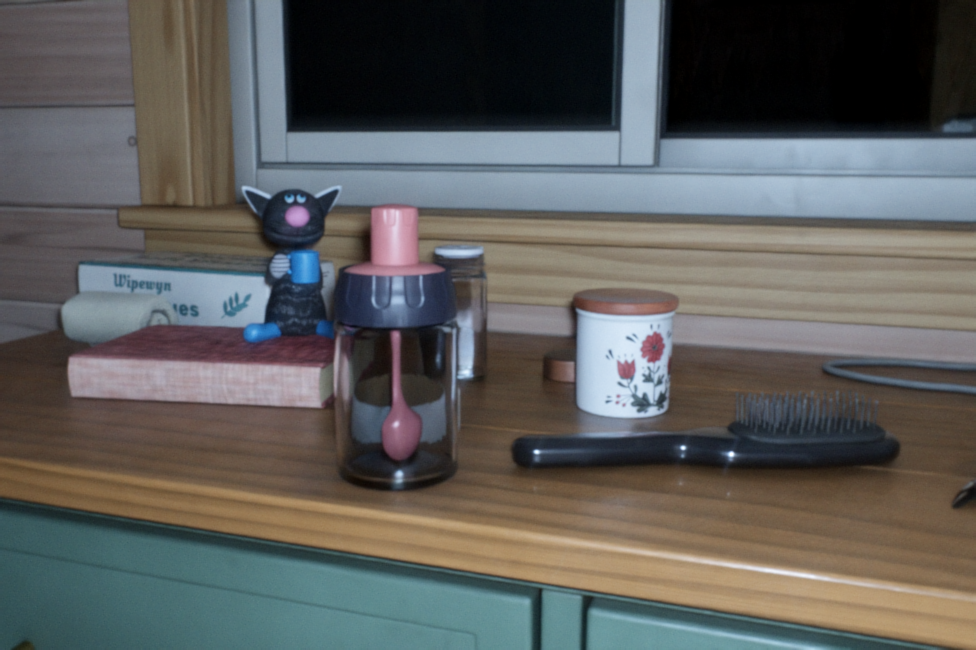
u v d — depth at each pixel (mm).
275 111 1083
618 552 433
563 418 637
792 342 869
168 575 545
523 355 833
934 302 810
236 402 666
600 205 970
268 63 1075
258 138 1099
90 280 917
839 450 524
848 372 752
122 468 534
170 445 576
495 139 1003
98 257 1114
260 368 657
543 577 448
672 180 942
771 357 829
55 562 571
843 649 425
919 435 602
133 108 1063
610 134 962
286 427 614
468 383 732
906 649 424
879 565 413
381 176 1045
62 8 1067
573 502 485
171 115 1027
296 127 1082
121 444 577
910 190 872
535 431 609
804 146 933
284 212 726
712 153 963
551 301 924
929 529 452
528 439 533
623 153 961
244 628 532
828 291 837
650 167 965
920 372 775
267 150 1096
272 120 1087
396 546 472
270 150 1094
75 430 606
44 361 802
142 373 670
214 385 663
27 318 1167
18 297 1168
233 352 692
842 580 402
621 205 963
